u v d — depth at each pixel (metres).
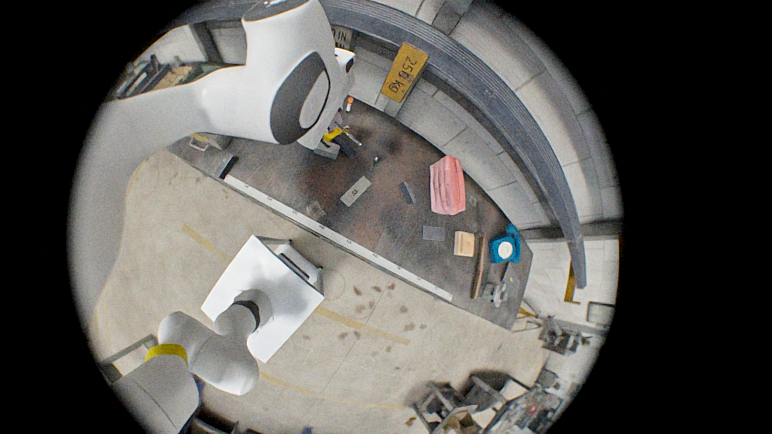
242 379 0.209
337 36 0.334
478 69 0.140
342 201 0.527
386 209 0.551
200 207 1.206
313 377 1.292
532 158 0.199
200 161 0.448
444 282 0.578
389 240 0.547
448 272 0.583
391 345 1.435
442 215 0.590
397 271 0.545
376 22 0.134
